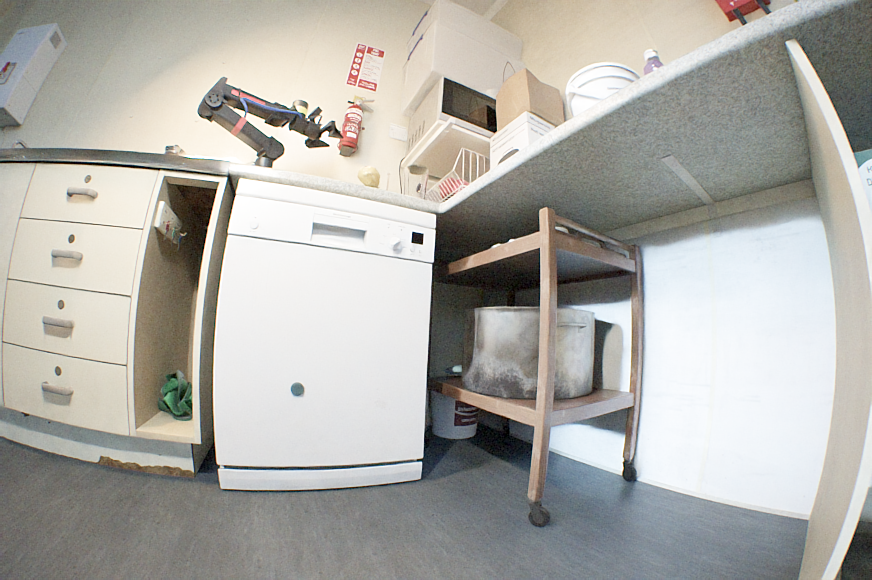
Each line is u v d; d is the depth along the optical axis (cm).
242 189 71.6
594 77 56.8
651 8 81.0
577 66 121.1
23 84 44.4
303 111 93.5
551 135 59.0
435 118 126.6
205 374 72.4
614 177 68.6
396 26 168.7
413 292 93.2
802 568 20.0
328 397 78.7
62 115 70.6
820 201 39.5
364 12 158.1
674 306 82.9
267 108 82.6
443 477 93.3
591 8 109.4
